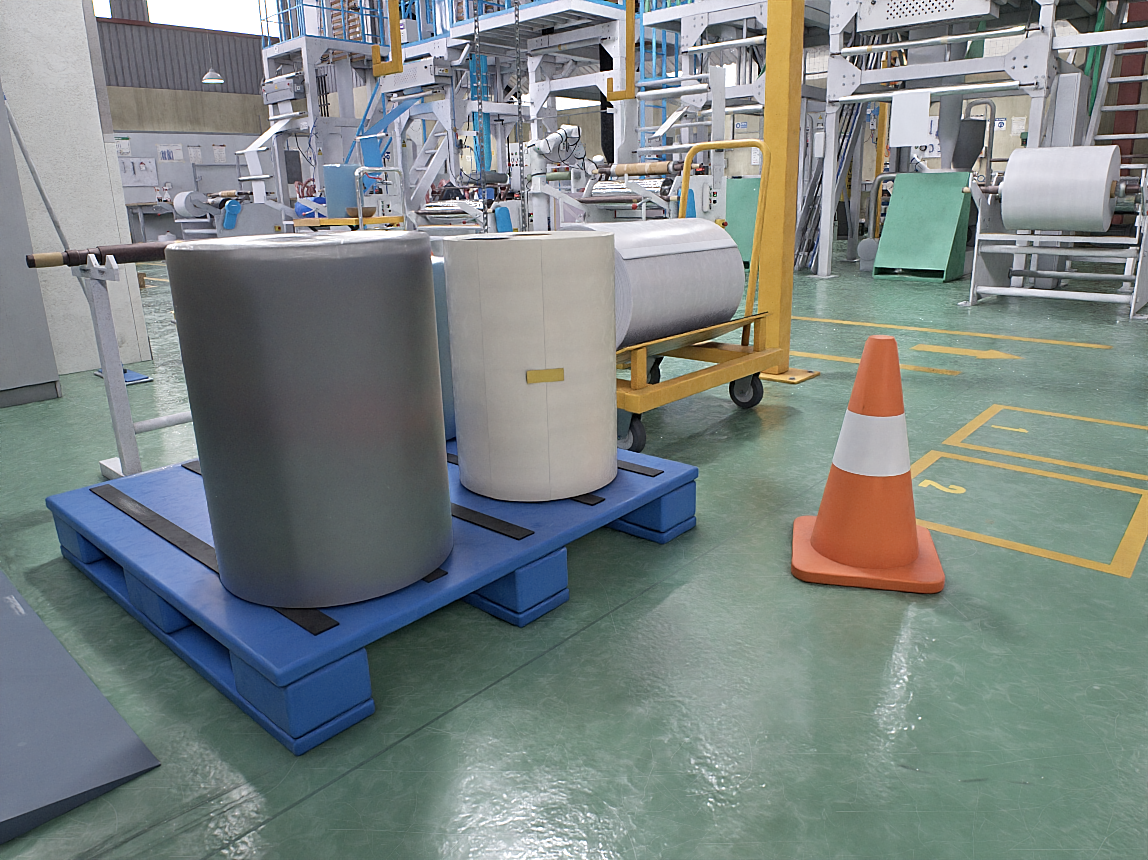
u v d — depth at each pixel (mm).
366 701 1113
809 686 1161
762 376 3089
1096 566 1493
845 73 6173
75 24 3355
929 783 958
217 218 10479
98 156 3524
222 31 17086
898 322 4350
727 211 7580
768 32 2799
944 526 1697
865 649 1251
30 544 1725
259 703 1076
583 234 1519
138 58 16022
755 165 16037
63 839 898
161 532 1418
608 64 9093
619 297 2149
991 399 2714
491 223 7245
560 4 7719
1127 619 1304
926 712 1092
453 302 1490
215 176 13535
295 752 1033
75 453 2382
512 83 19614
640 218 6253
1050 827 880
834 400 2754
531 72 9146
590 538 1693
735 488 1957
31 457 2353
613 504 1508
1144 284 4527
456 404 1572
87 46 3407
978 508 1789
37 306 2991
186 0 16491
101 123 3507
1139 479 1933
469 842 892
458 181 9829
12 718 1088
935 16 5434
